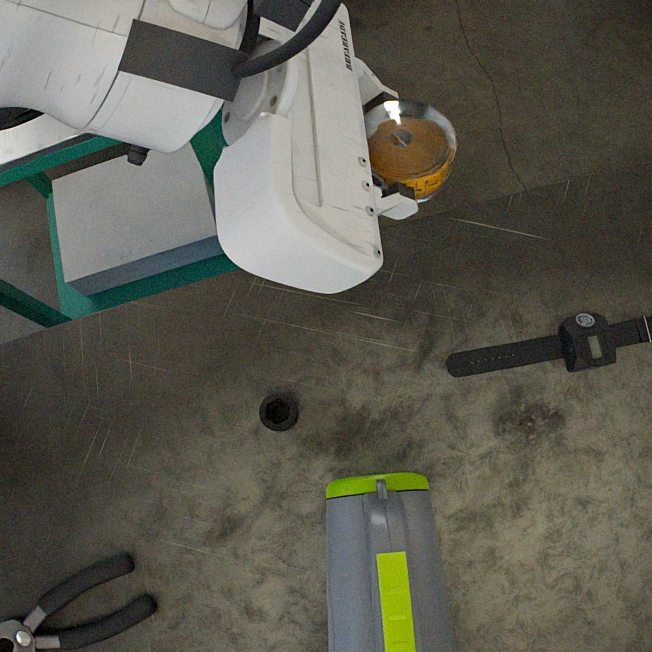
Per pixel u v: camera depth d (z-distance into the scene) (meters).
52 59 0.200
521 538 0.512
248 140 0.271
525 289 0.566
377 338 0.555
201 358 0.551
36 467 0.526
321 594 0.502
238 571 0.506
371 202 0.303
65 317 1.146
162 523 0.516
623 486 0.521
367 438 0.534
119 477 0.525
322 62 0.311
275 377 0.547
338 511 0.431
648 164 0.599
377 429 0.536
